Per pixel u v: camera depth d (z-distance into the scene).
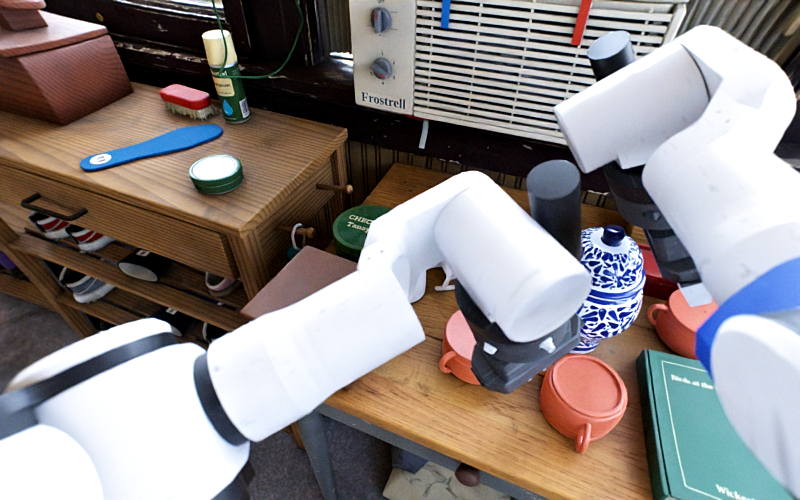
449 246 0.315
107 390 0.228
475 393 0.586
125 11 1.041
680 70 0.329
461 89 0.730
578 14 0.585
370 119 0.959
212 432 0.260
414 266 0.345
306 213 0.917
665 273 0.464
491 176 0.949
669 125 0.346
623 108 0.344
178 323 1.177
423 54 0.706
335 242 0.753
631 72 0.348
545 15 0.605
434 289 0.723
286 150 0.857
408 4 0.667
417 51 0.718
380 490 1.185
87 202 0.822
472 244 0.295
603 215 0.869
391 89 0.765
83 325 1.412
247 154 0.844
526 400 0.579
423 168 0.998
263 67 0.956
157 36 1.048
